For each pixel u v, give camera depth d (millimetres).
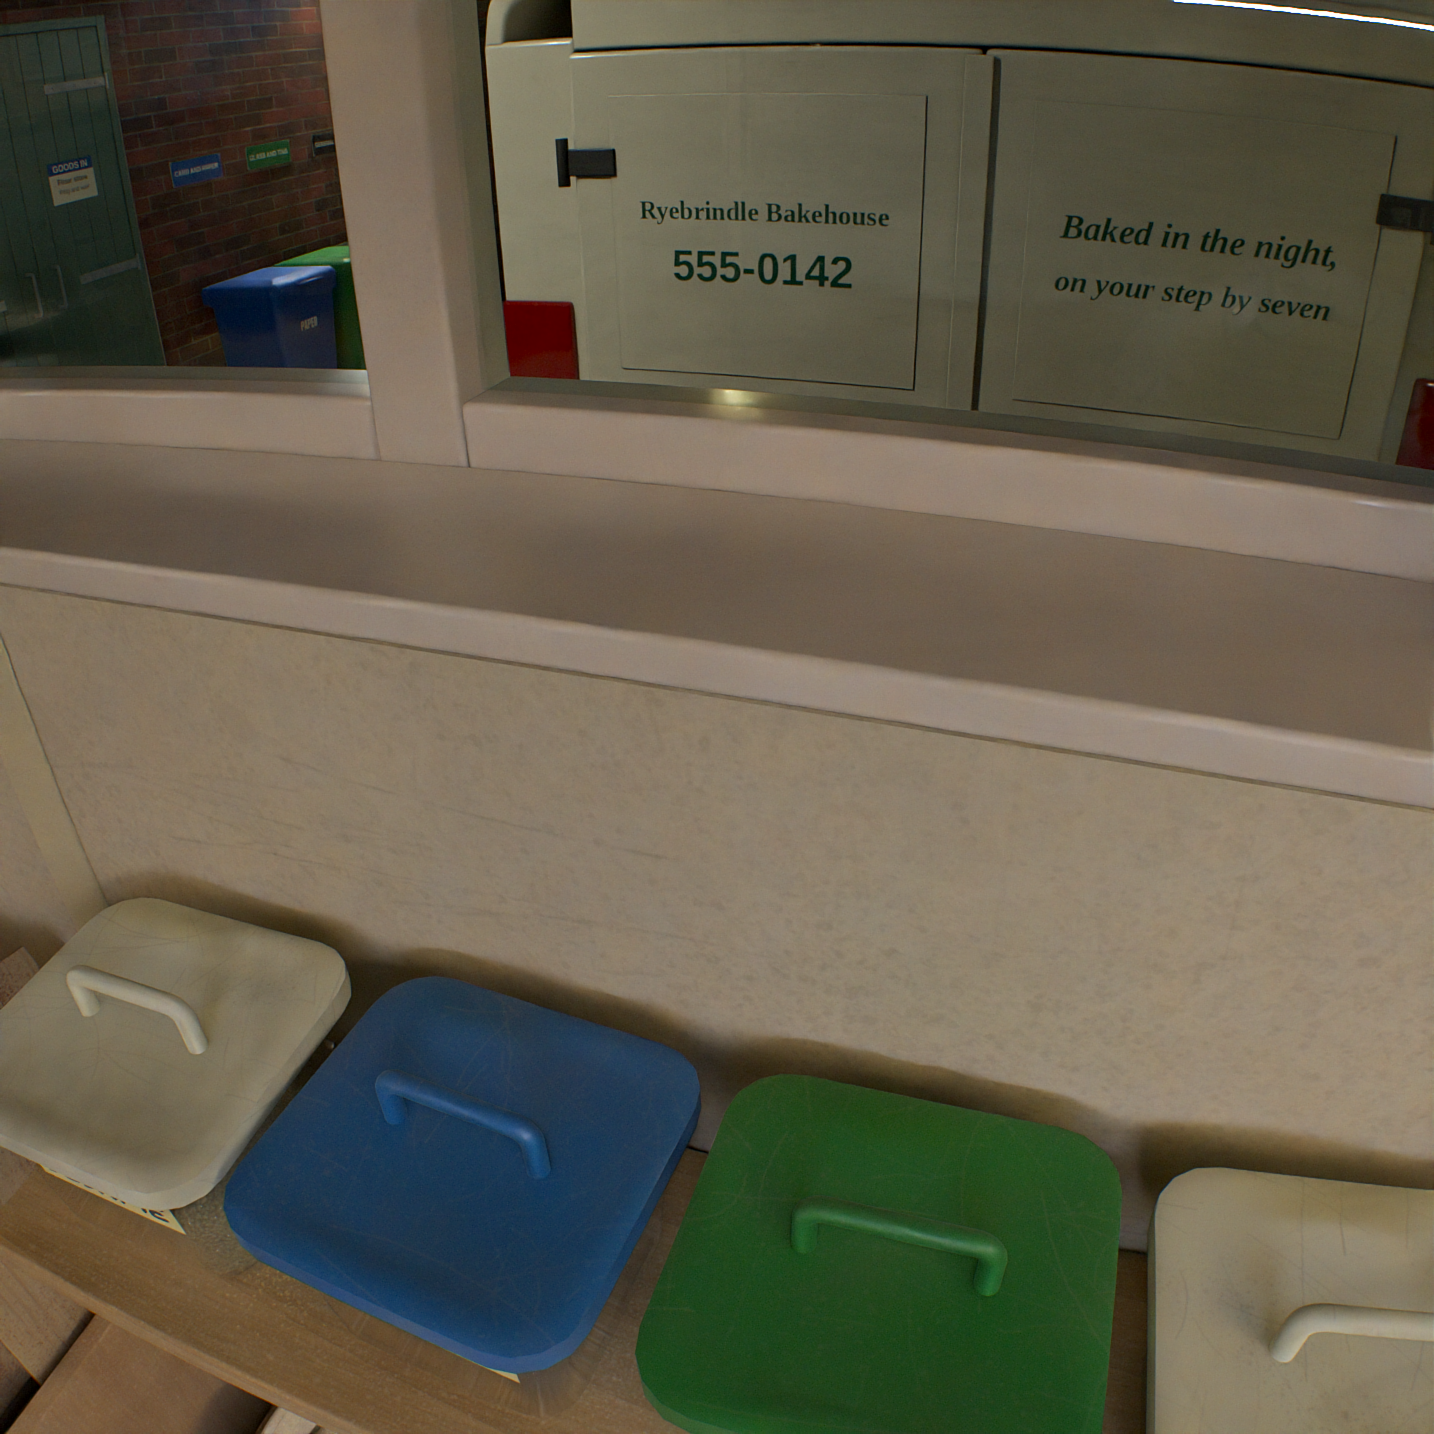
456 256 533
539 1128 454
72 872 641
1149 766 375
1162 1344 361
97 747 567
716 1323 379
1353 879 371
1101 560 464
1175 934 408
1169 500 473
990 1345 368
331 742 500
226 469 590
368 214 518
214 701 513
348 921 569
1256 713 362
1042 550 473
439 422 569
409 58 469
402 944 564
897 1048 487
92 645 524
